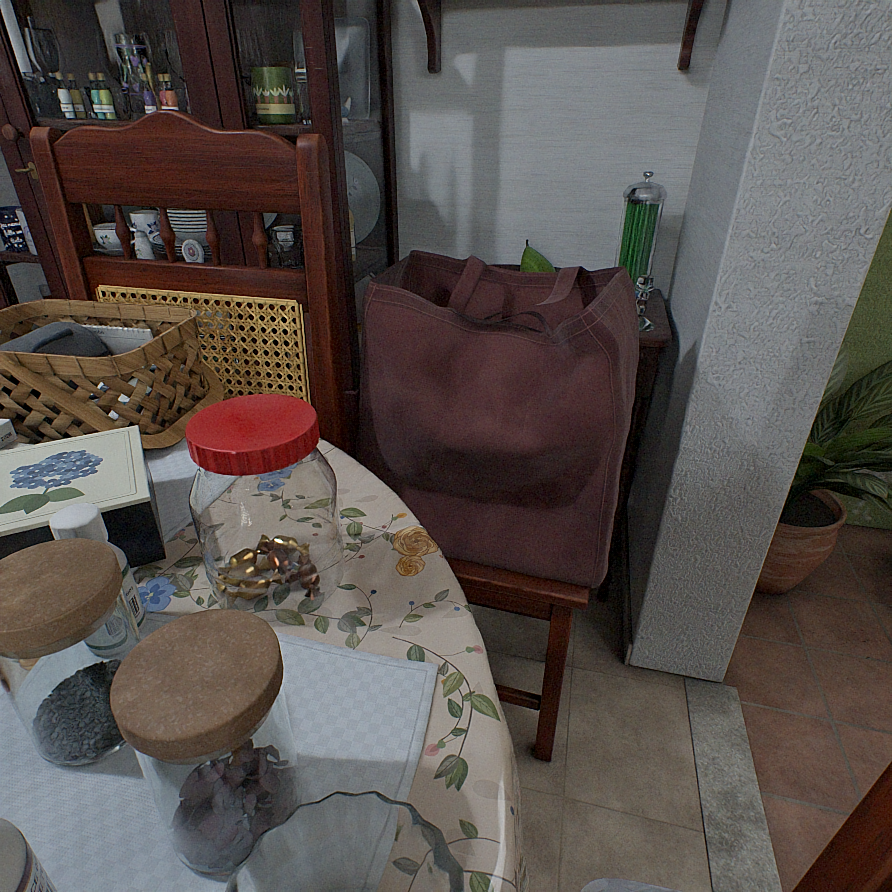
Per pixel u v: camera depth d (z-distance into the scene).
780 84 0.806
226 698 0.276
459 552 1.003
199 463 0.424
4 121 1.269
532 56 1.326
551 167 1.422
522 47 1.323
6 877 0.261
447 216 1.533
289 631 0.473
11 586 0.339
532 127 1.392
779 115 0.822
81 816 0.352
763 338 0.965
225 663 0.292
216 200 0.802
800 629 1.481
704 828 1.077
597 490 0.871
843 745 1.219
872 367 1.611
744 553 1.165
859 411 1.422
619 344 0.778
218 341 0.892
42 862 0.332
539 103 1.366
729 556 1.176
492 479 0.909
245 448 0.412
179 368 0.744
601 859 1.034
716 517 1.141
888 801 0.267
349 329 1.315
